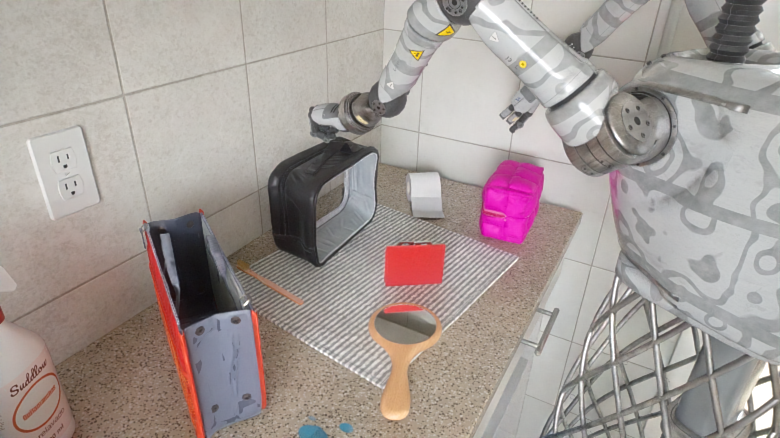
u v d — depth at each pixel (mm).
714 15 783
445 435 683
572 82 570
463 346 831
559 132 606
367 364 783
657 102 607
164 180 854
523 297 948
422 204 1226
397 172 1418
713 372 664
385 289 948
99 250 782
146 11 748
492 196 1064
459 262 1034
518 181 1063
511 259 1050
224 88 915
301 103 1115
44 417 606
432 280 961
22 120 642
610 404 1470
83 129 712
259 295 920
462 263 1031
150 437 665
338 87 1221
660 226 648
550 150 1253
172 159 857
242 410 664
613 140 568
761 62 672
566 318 1423
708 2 783
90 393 723
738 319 603
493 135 1307
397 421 700
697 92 583
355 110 786
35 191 678
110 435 666
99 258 786
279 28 996
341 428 686
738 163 552
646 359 1358
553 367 1512
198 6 823
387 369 776
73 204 722
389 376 750
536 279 999
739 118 547
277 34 996
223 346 615
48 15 637
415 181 1228
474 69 1261
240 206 1031
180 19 801
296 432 679
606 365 796
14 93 626
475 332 861
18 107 634
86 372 756
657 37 1052
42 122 663
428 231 1137
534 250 1091
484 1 568
